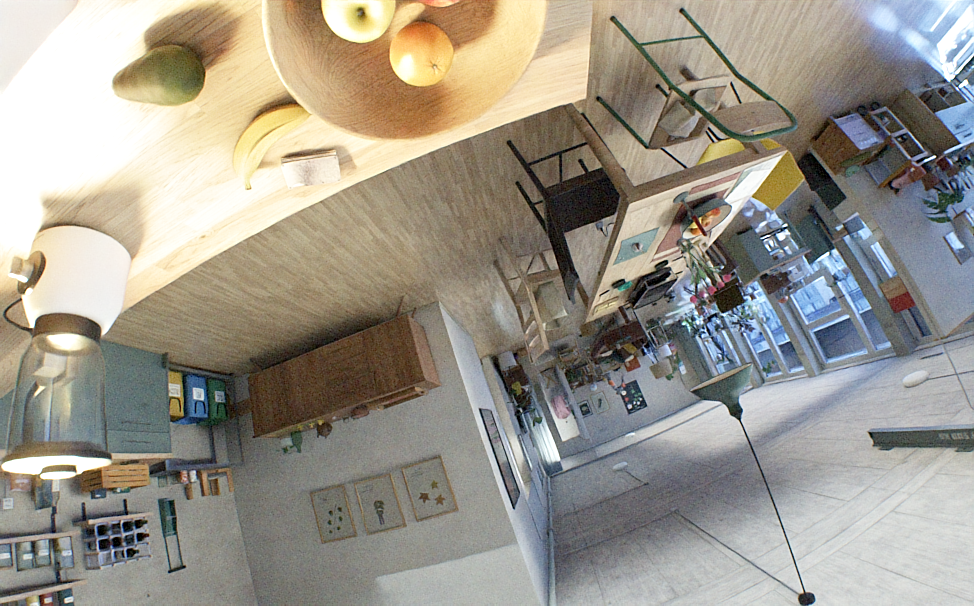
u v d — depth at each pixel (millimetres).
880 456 2184
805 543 1806
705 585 1972
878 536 1408
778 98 2021
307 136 456
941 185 2345
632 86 1656
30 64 197
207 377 2961
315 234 1932
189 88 282
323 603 2576
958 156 2173
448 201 2098
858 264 4543
